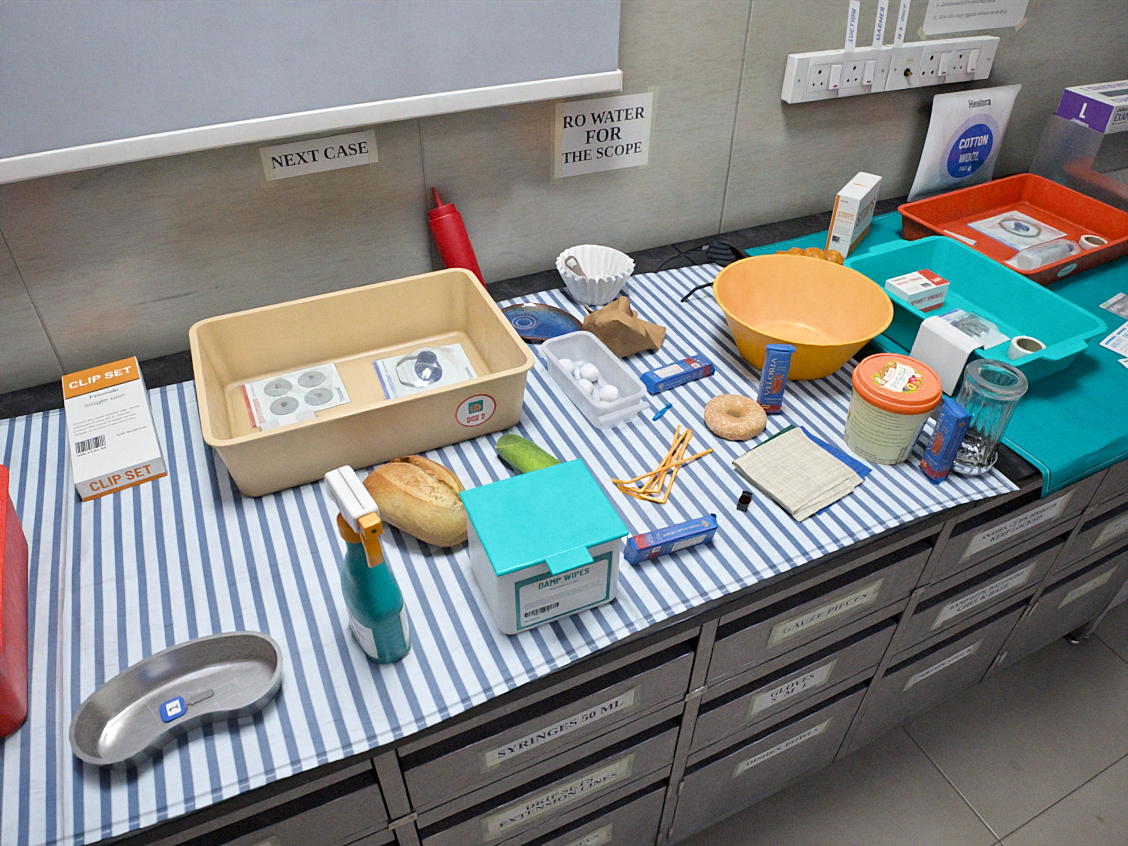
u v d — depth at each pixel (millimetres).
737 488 1016
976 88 1671
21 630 797
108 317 1167
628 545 896
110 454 1000
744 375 1209
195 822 693
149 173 1077
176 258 1161
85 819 674
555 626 847
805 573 918
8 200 1017
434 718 761
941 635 1325
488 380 1010
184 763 718
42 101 922
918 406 981
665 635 858
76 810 680
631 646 840
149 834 675
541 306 1339
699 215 1547
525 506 831
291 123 1060
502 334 1121
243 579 890
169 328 1219
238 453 927
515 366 1094
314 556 918
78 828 668
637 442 1084
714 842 1471
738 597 883
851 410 1053
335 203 1220
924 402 981
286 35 999
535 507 830
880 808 1521
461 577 898
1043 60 1710
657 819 1245
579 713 921
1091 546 1419
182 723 722
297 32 1003
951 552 1131
